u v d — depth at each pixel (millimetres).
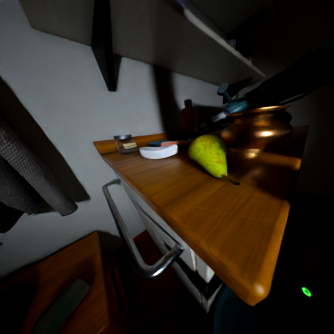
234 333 282
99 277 298
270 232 56
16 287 275
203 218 69
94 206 435
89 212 430
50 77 271
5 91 238
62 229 388
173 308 450
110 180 444
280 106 148
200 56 388
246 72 554
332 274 496
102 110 357
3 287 299
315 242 627
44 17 216
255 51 695
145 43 306
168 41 307
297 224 742
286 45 603
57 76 277
